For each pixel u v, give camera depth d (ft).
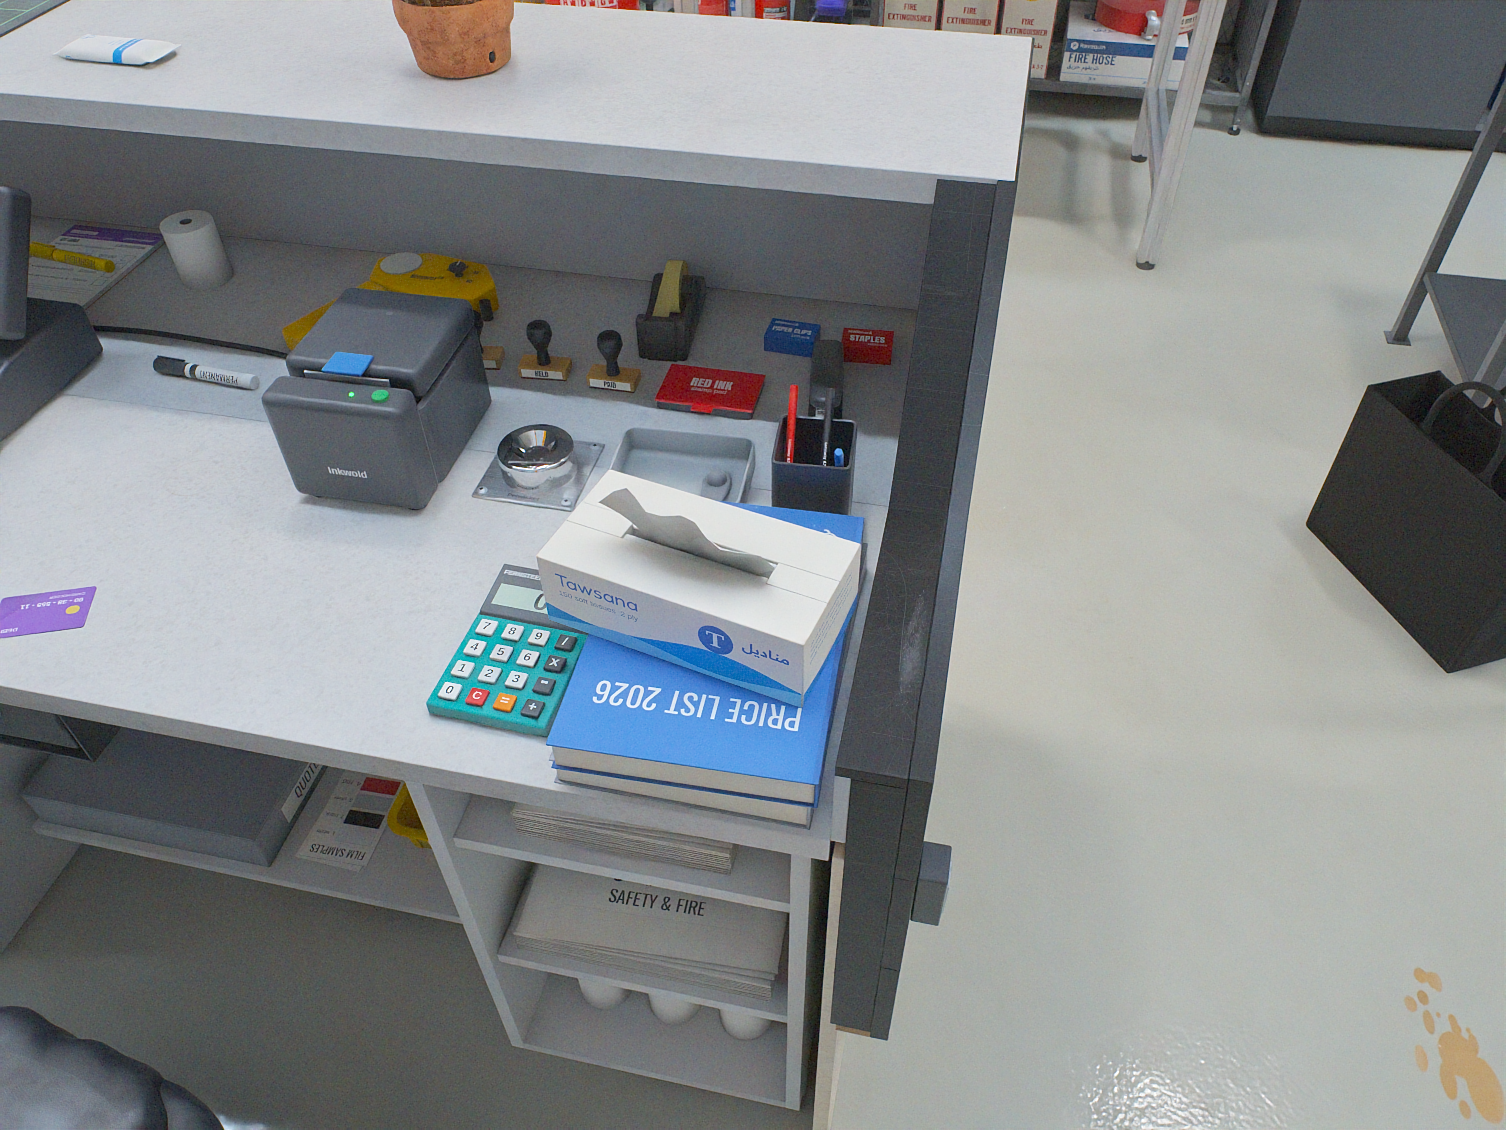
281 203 4.890
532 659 3.177
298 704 3.154
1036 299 9.273
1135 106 12.004
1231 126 11.626
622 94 3.642
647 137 3.408
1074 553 7.127
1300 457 7.784
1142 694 6.312
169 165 4.878
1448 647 6.345
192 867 5.592
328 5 4.278
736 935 4.100
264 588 3.482
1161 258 9.727
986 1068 4.856
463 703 3.085
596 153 3.406
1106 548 7.156
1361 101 10.892
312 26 4.119
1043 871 5.530
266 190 4.859
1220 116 11.804
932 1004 5.060
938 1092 4.787
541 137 3.416
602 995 4.703
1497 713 6.189
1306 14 10.477
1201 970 5.159
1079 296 9.300
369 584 3.490
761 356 4.353
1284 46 10.778
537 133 3.437
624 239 4.643
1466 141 11.143
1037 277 9.521
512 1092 4.804
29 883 5.382
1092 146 11.317
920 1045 4.930
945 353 3.215
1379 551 6.703
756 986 4.015
